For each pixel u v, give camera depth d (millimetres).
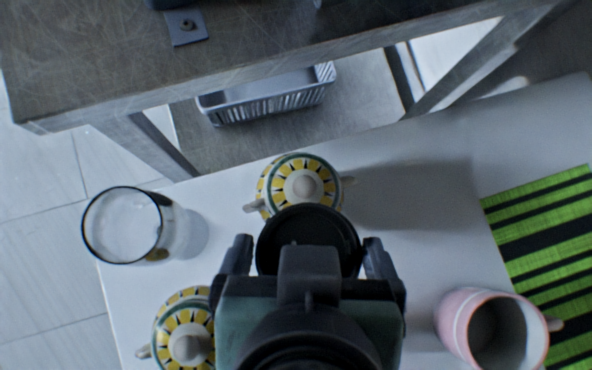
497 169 543
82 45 370
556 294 523
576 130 556
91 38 371
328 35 384
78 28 371
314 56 404
